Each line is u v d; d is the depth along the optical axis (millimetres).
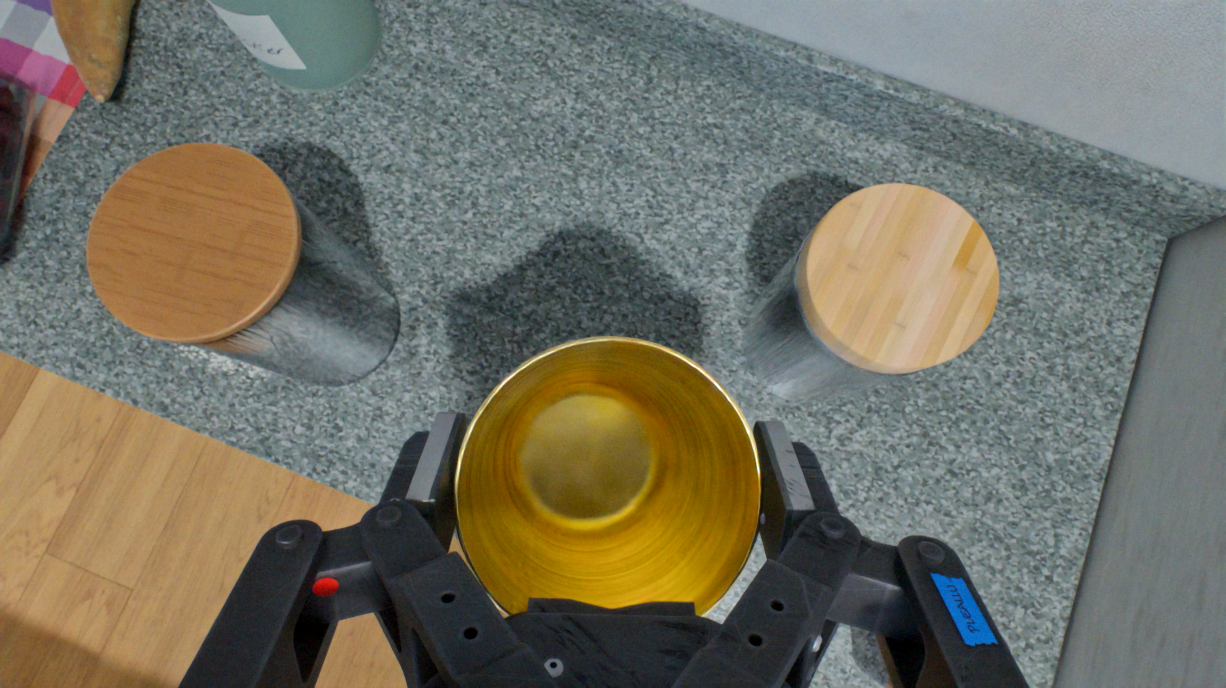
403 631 136
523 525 252
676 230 575
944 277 376
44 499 1433
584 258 570
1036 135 525
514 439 268
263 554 141
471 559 173
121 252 363
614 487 273
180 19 610
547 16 606
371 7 584
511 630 121
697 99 596
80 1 560
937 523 532
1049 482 537
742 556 180
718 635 122
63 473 1443
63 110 593
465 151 587
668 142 589
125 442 1454
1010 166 561
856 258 378
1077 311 562
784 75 560
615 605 200
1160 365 532
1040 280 567
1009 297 564
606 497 272
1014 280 567
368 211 578
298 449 542
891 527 531
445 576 131
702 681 111
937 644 128
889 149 588
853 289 375
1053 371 553
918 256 378
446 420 185
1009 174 571
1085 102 491
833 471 539
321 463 540
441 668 117
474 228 575
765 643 121
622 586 215
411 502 158
